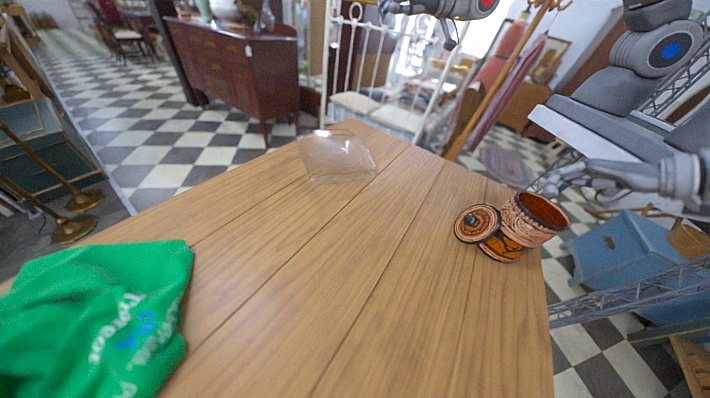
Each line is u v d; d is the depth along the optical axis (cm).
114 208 115.6
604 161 26.4
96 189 121.1
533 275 39.1
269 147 190.7
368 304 30.5
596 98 43.4
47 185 106.3
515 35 196.5
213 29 130.2
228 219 37.8
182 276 27.8
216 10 142.6
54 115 109.9
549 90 290.5
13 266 81.6
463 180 61.6
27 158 94.2
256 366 23.1
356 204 46.3
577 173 31.1
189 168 152.2
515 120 339.6
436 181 58.7
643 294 52.7
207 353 23.1
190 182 141.6
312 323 27.5
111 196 121.4
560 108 50.6
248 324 26.1
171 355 20.9
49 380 16.4
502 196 58.6
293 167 52.9
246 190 44.1
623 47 39.0
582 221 183.7
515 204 34.6
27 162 94.9
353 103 154.1
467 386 24.6
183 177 144.1
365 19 186.5
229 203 40.7
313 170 53.3
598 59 238.4
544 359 27.9
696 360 74.1
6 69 145.4
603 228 124.2
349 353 25.6
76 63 298.2
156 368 19.3
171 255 30.0
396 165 61.7
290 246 35.8
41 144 96.1
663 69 35.1
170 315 23.3
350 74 222.2
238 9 145.7
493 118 104.8
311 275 32.5
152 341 21.0
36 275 24.7
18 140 80.2
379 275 34.3
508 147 294.0
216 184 44.0
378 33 216.4
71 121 174.9
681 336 82.9
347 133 72.8
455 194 55.4
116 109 202.7
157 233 33.3
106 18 324.0
